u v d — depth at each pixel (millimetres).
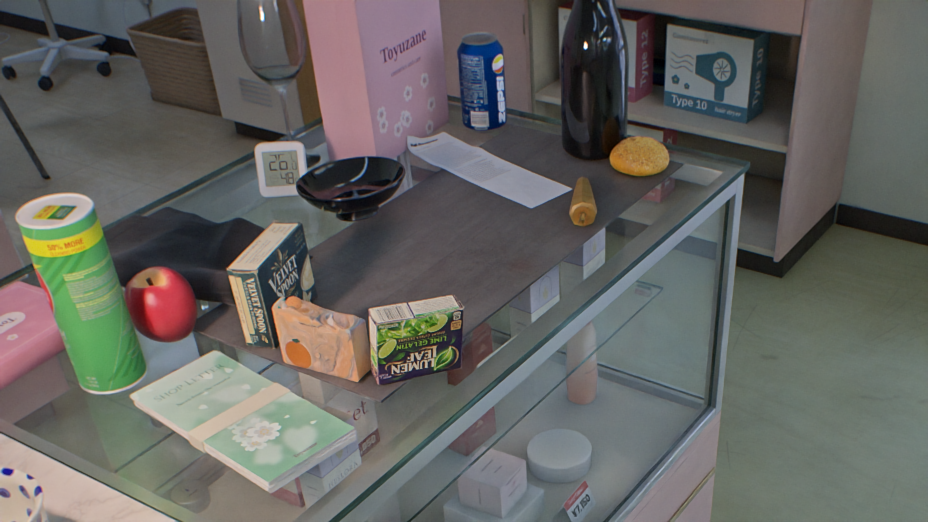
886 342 2746
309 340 1044
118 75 4385
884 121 2984
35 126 4003
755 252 2953
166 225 1306
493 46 1436
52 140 3898
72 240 952
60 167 3717
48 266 963
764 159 3238
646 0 2683
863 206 3161
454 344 1045
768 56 3049
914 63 2852
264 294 1060
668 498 1616
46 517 857
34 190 3584
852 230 3201
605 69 1335
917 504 2279
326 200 1256
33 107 4148
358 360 1039
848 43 2773
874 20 2845
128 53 4556
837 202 3198
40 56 4355
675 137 3095
